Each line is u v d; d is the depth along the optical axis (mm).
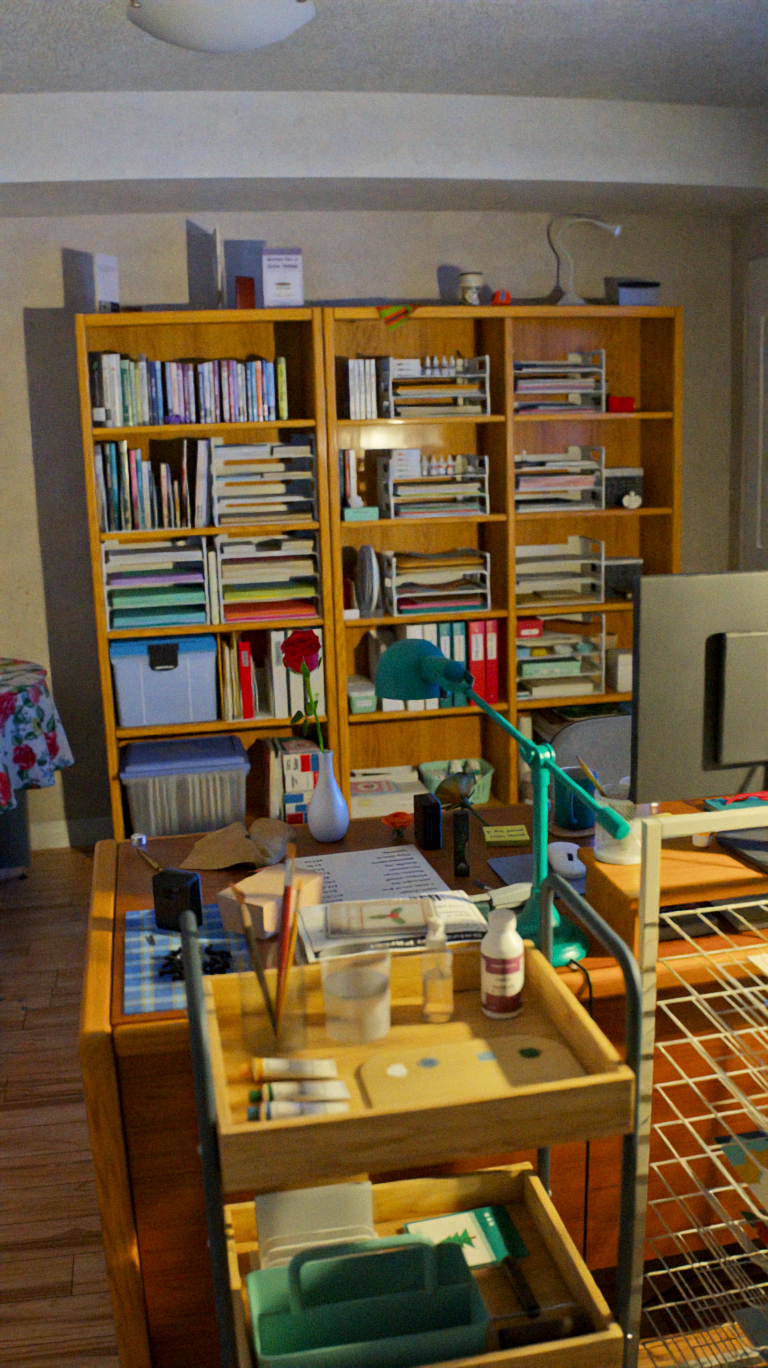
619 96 3543
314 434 3964
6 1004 3163
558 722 4319
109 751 4001
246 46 2676
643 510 4195
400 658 1840
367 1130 1169
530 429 4359
